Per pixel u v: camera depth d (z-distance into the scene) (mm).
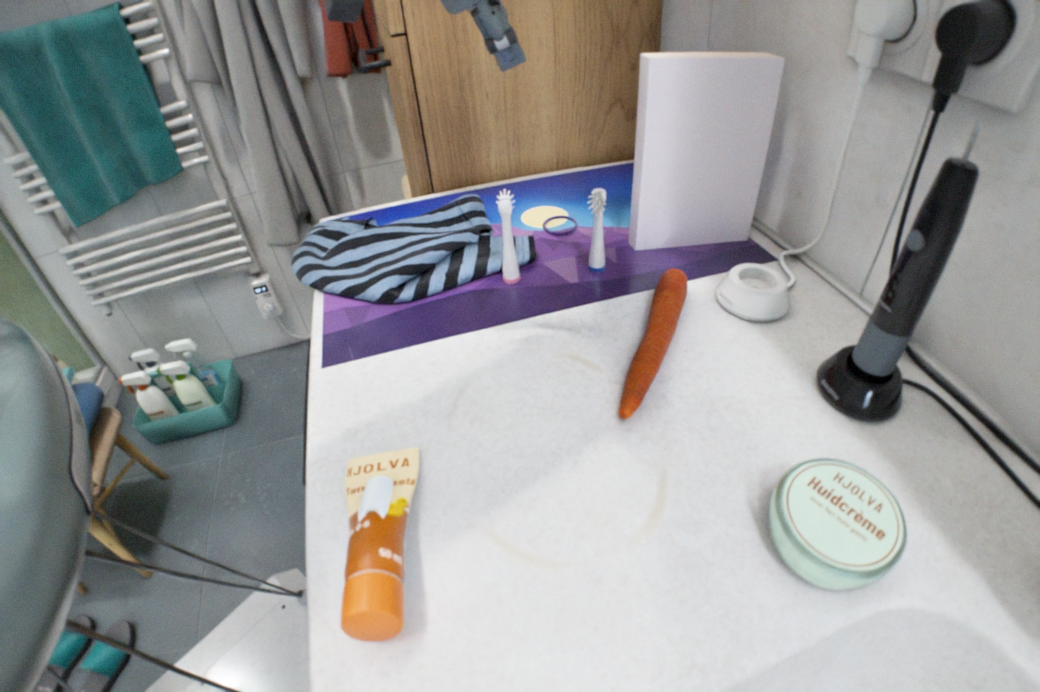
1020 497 257
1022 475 268
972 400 315
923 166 320
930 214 237
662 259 488
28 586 206
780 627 227
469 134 626
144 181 1208
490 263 477
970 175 214
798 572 243
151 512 1272
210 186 1365
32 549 215
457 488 307
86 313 1464
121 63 999
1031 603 210
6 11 911
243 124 1201
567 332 414
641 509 287
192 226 1338
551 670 224
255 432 1488
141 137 1111
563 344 403
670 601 245
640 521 281
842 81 368
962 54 237
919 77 292
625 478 304
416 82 565
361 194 1534
